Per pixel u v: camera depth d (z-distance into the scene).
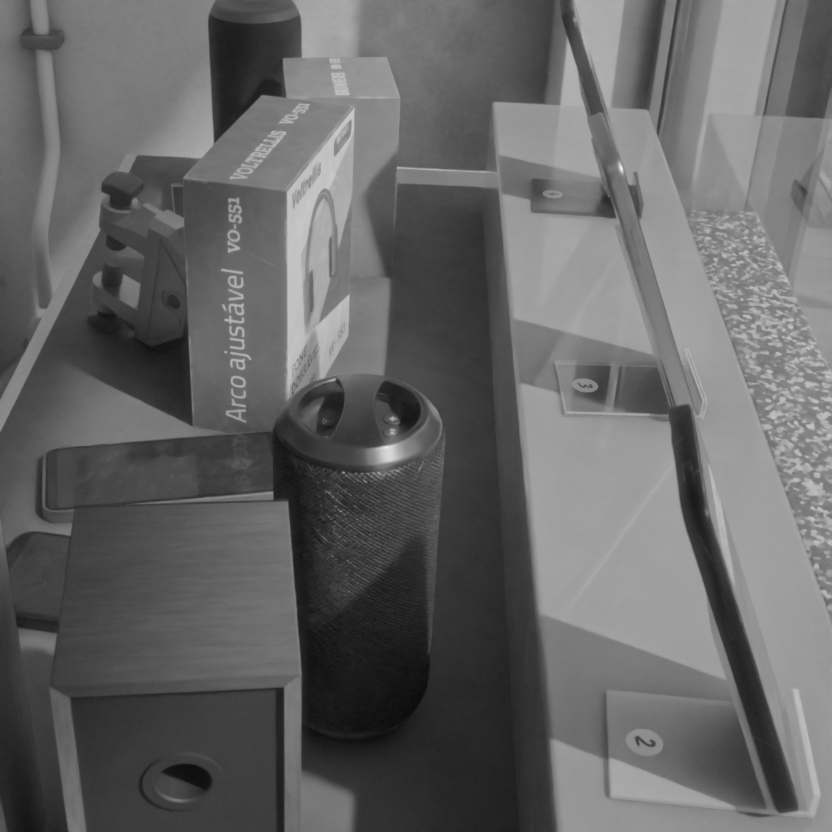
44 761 0.693
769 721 0.507
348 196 0.998
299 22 1.176
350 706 0.686
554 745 0.571
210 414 0.947
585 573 0.667
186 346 1.050
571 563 0.673
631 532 0.697
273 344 0.904
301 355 0.942
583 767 0.561
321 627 0.660
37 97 1.497
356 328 1.085
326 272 0.971
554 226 1.005
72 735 0.488
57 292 1.114
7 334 1.664
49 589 0.790
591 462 0.748
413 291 1.143
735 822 0.540
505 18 1.437
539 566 0.670
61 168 1.542
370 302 1.123
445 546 0.856
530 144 1.139
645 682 0.605
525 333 0.867
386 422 0.648
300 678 0.485
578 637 0.628
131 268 1.155
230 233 0.866
